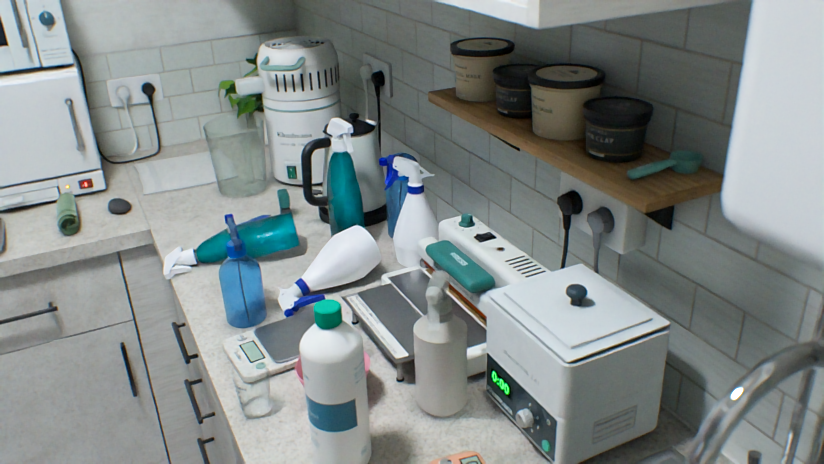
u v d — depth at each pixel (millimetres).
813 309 823
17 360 1719
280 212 1754
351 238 1421
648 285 1069
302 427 1085
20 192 1824
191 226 1723
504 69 1130
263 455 1035
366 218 1677
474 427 1071
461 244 1324
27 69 1820
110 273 1739
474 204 1497
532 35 1184
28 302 1678
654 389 990
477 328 1212
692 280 985
